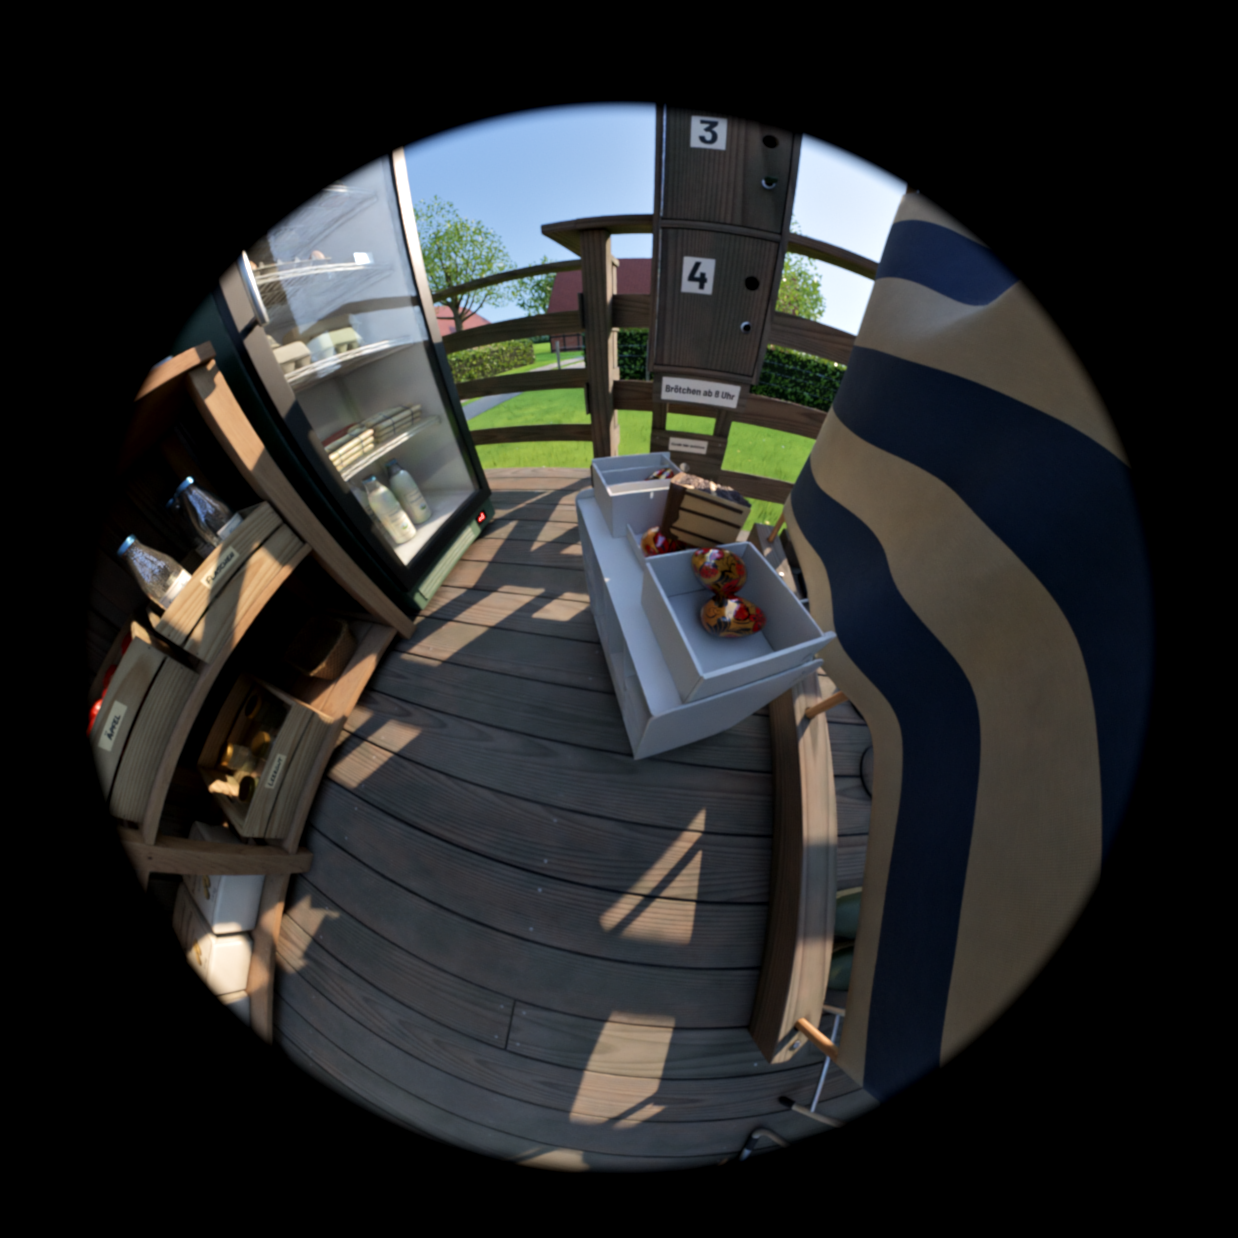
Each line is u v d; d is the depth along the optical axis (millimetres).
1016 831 85
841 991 268
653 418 690
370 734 612
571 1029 274
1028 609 130
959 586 201
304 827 442
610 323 537
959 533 193
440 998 281
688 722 337
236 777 400
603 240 328
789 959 285
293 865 343
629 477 444
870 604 340
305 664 628
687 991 324
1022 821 83
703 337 390
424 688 696
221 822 319
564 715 663
